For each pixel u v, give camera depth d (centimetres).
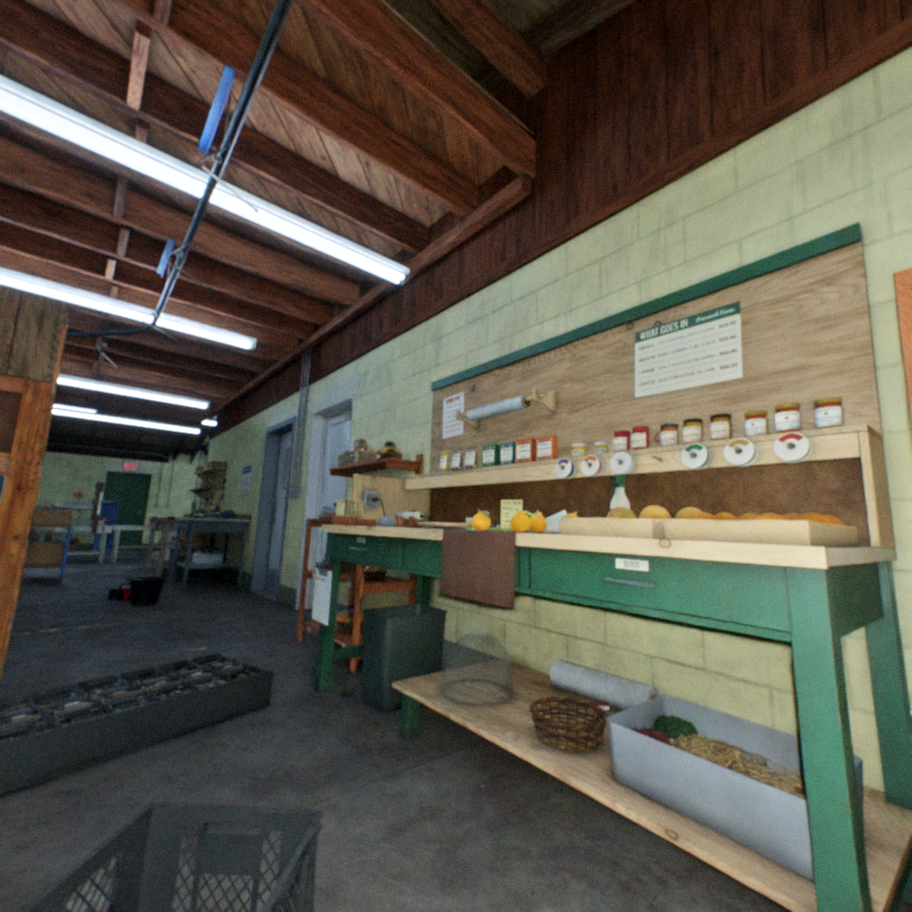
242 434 712.7
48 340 210.1
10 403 204.2
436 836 134.3
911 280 106.2
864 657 135.8
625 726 135.3
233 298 472.0
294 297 460.3
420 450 327.6
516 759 179.8
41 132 257.4
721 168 186.5
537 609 229.1
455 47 308.7
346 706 225.7
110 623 387.4
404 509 294.8
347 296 434.4
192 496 1301.4
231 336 468.9
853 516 140.5
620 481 170.5
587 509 212.6
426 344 339.2
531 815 145.5
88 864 89.8
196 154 296.5
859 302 145.8
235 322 520.1
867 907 81.1
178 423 1150.6
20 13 213.0
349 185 314.5
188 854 125.0
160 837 105.3
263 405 637.4
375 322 421.8
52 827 135.1
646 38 230.3
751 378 166.3
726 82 196.0
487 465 242.9
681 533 109.3
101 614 421.8
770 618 94.1
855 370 144.3
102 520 893.9
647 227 208.8
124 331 429.0
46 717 173.5
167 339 572.3
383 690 220.2
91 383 620.6
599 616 202.4
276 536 583.3
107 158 275.3
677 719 142.0
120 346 592.5
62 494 1126.6
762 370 163.9
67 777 160.2
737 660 160.0
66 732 162.7
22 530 199.8
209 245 360.4
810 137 163.9
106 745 171.7
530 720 163.1
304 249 350.2
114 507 1108.1
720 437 154.1
